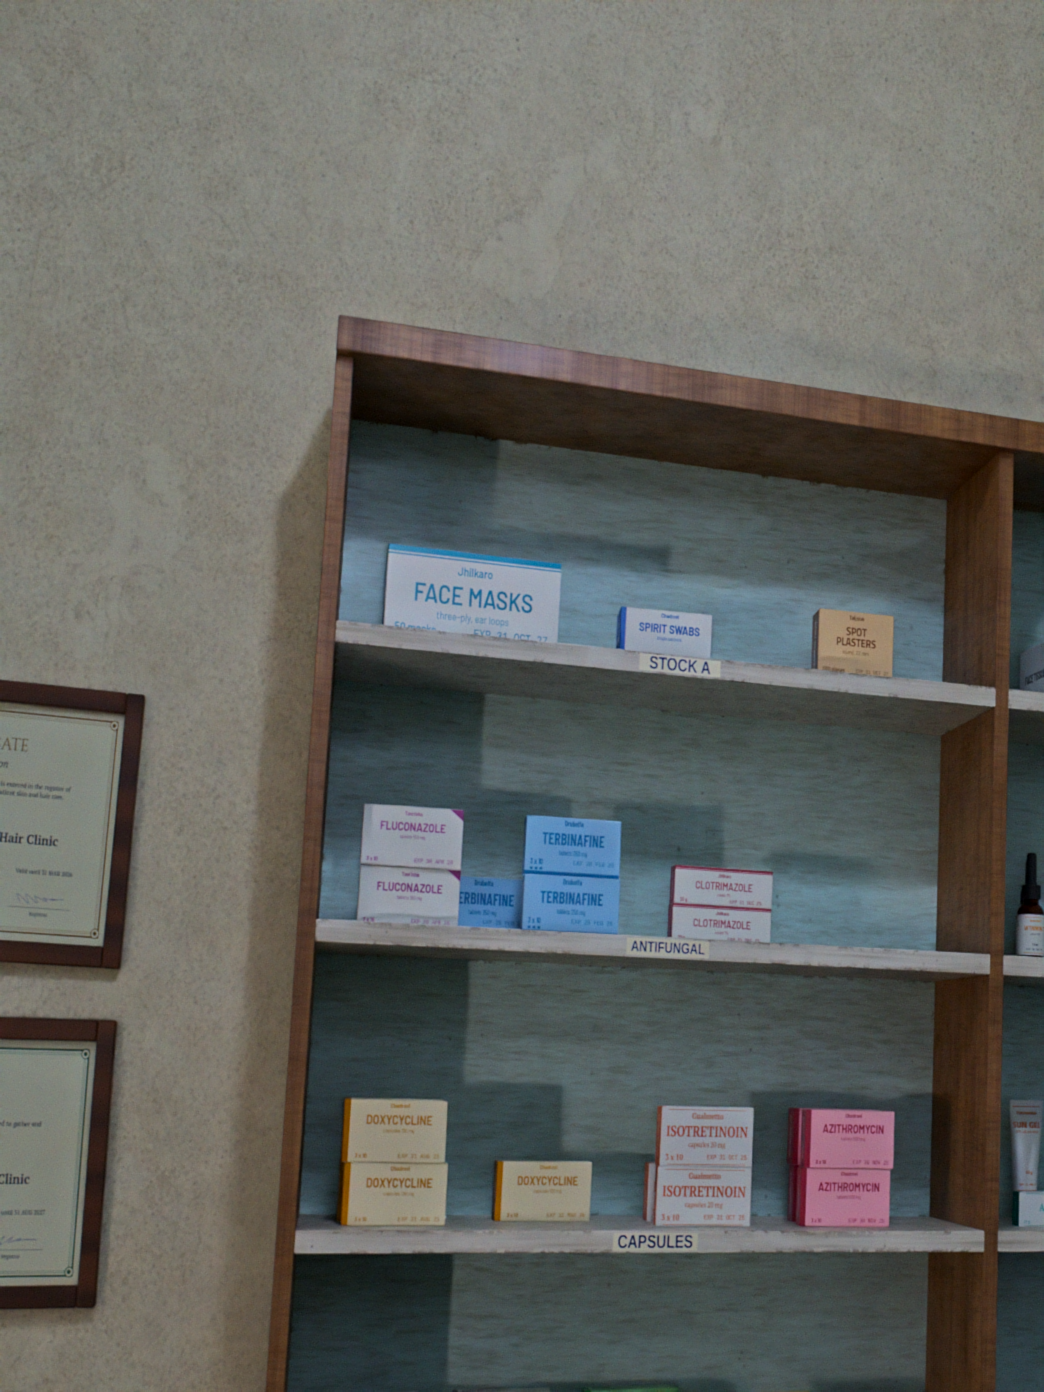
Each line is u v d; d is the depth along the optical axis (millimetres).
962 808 2345
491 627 2112
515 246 2355
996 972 2213
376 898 2052
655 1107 2273
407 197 2317
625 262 2401
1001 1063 2203
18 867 2081
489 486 2291
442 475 2274
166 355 2201
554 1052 2240
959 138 2581
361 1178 2002
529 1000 2238
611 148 2412
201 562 2188
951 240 2559
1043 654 2365
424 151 2330
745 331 2445
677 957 2089
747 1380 2273
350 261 2285
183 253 2221
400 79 2331
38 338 2156
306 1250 1927
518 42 2387
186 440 2198
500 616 2117
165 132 2229
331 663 2001
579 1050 2250
